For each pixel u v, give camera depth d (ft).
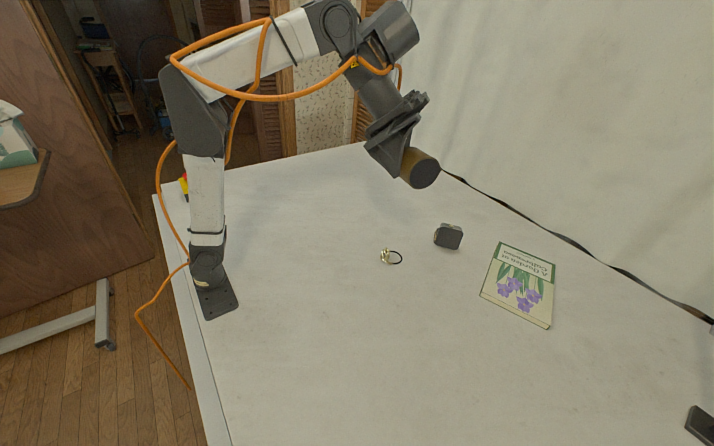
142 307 1.882
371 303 2.083
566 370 1.798
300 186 3.281
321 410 1.519
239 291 2.077
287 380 1.624
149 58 14.511
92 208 4.278
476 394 1.643
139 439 3.252
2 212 3.630
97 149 3.965
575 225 2.816
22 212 3.761
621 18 2.130
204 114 1.256
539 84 2.671
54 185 3.844
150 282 4.953
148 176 7.623
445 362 1.778
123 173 7.644
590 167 2.514
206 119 1.271
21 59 3.119
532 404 1.624
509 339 1.939
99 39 9.791
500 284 2.251
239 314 1.930
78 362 3.845
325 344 1.810
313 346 1.794
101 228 4.497
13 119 2.968
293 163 3.714
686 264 2.207
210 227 1.714
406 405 1.570
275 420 1.468
